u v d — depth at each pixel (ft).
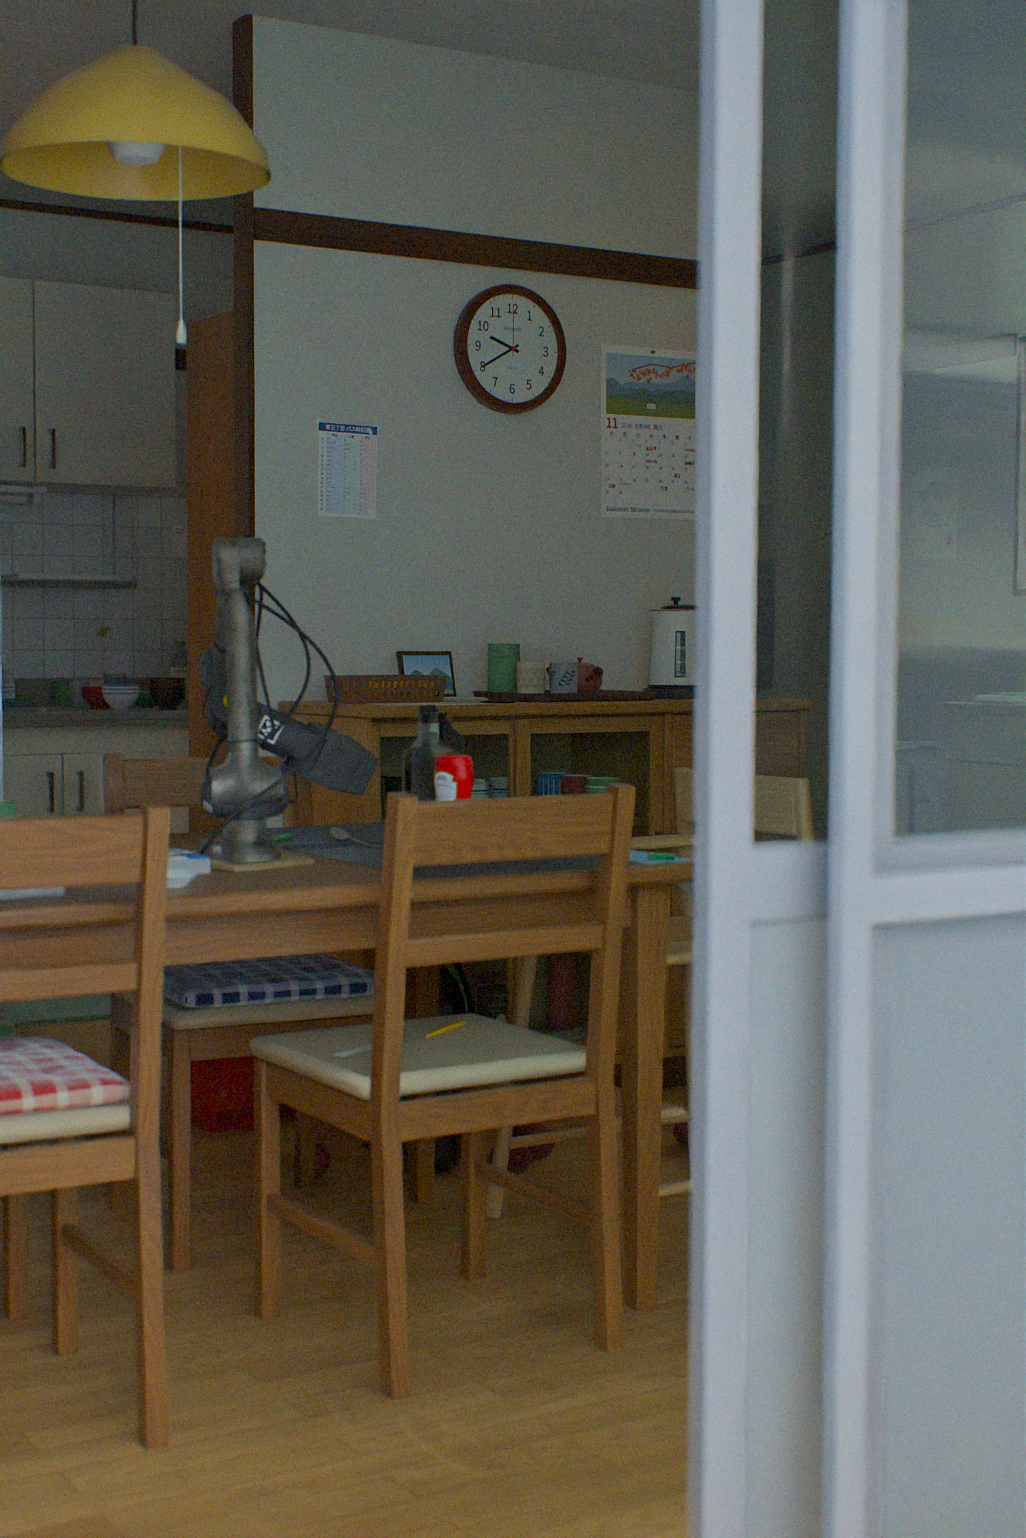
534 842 9.581
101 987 8.608
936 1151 6.083
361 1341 10.112
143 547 22.260
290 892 9.252
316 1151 13.063
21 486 20.833
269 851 10.142
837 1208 5.751
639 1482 8.438
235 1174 13.246
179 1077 11.164
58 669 21.845
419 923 9.822
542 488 16.416
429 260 15.786
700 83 16.724
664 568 17.066
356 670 15.649
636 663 16.972
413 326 15.745
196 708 16.607
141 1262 8.750
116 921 8.838
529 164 16.197
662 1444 8.836
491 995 16.002
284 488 15.263
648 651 17.027
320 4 14.684
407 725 14.480
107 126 9.501
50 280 21.601
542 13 14.872
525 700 15.165
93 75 9.713
